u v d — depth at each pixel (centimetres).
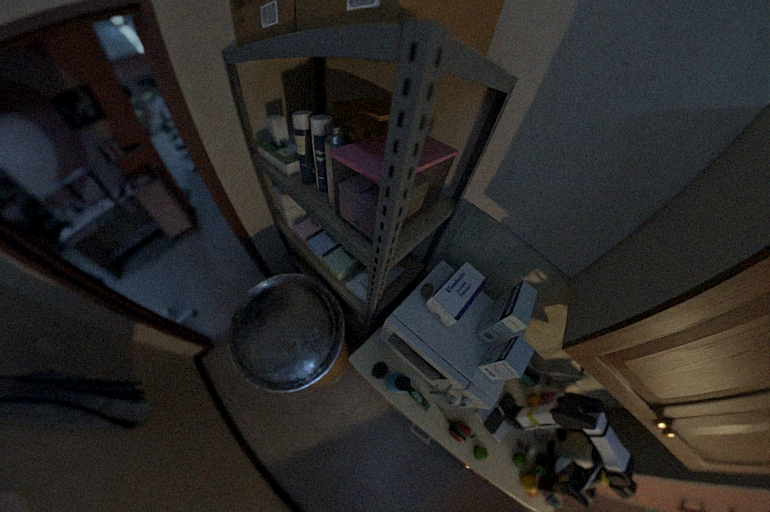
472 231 70.8
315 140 46.3
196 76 42.2
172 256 179.8
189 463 51.1
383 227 35.7
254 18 27.8
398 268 95.9
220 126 61.5
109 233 135.2
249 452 94.2
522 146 42.9
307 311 85.7
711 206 11.8
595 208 36.6
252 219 106.1
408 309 63.9
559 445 51.8
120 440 30.9
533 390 72.2
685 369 14.0
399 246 51.4
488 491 94.5
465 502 90.1
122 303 61.6
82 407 21.4
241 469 75.5
